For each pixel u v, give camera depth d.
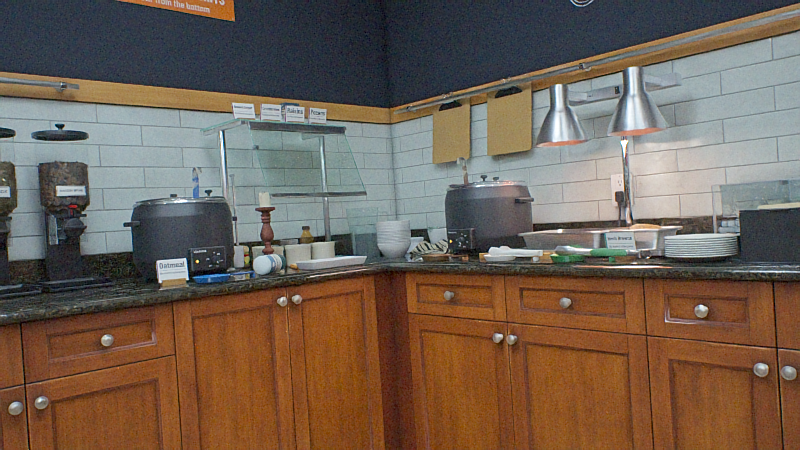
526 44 2.646
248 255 2.589
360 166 3.121
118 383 1.735
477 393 2.137
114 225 2.333
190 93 2.532
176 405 1.840
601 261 1.814
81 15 2.289
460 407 2.197
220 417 1.938
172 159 2.487
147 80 2.440
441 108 2.968
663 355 1.654
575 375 1.857
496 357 2.058
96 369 1.717
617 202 2.328
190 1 2.564
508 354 2.023
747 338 1.504
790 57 1.947
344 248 3.022
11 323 1.555
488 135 2.761
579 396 1.851
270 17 2.815
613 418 1.776
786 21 1.938
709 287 1.560
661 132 2.246
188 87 2.549
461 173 2.935
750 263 1.498
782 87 1.966
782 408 1.459
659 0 2.234
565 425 1.892
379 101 3.229
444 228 2.918
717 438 1.575
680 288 1.612
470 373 2.154
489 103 2.765
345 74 3.087
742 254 1.510
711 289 1.557
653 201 2.281
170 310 1.837
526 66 2.652
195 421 1.877
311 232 2.914
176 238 2.052
